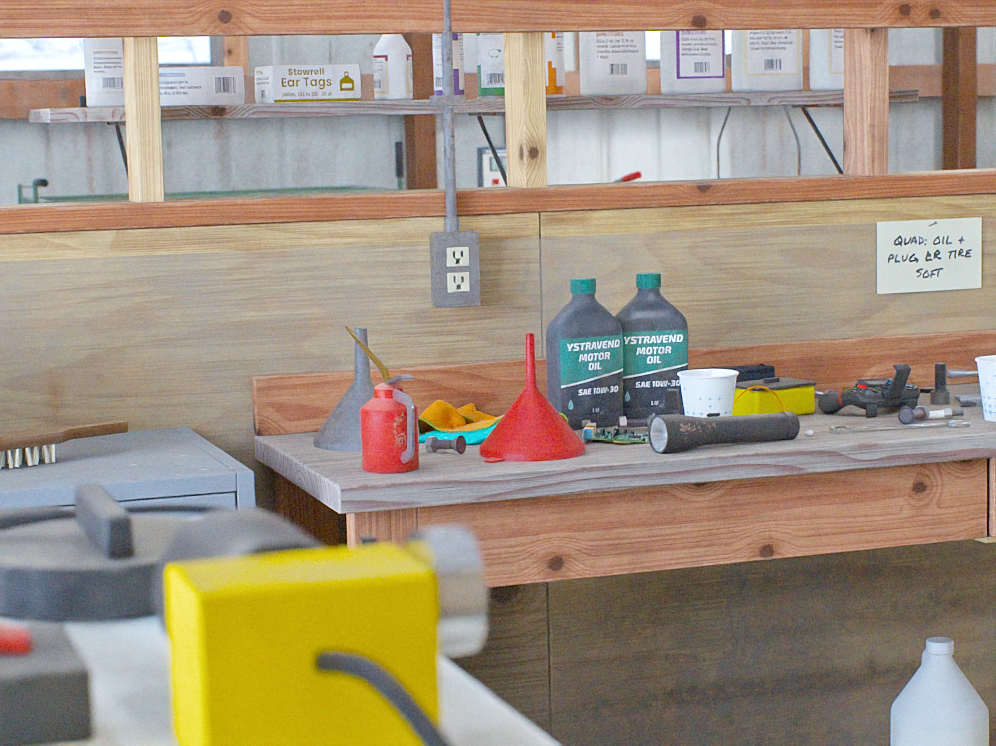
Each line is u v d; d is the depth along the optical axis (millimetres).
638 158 8973
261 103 3468
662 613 3540
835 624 3649
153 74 3178
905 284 3617
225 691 850
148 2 3127
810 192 3535
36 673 907
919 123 9390
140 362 3209
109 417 3203
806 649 3636
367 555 909
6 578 1141
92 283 3172
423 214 3320
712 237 3494
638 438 3117
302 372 3292
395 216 3307
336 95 3439
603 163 8942
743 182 3494
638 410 3313
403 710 816
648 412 3315
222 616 846
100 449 3037
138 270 3193
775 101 3614
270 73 3401
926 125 9402
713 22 3423
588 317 3237
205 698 848
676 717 3569
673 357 3311
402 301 3333
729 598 3577
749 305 3530
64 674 909
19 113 8058
